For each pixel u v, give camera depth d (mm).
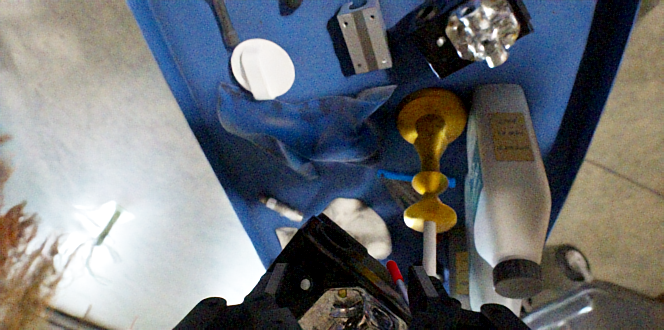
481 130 381
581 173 1530
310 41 436
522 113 375
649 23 1033
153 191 2421
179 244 2908
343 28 386
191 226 2648
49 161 2466
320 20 414
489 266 419
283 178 633
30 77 1883
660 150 1343
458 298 532
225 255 2862
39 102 2020
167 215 2612
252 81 421
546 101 419
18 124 2232
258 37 447
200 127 565
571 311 1816
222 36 457
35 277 1377
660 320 1712
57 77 1837
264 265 818
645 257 1814
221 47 470
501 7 299
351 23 380
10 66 1854
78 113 2011
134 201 2577
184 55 491
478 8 290
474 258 437
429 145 423
